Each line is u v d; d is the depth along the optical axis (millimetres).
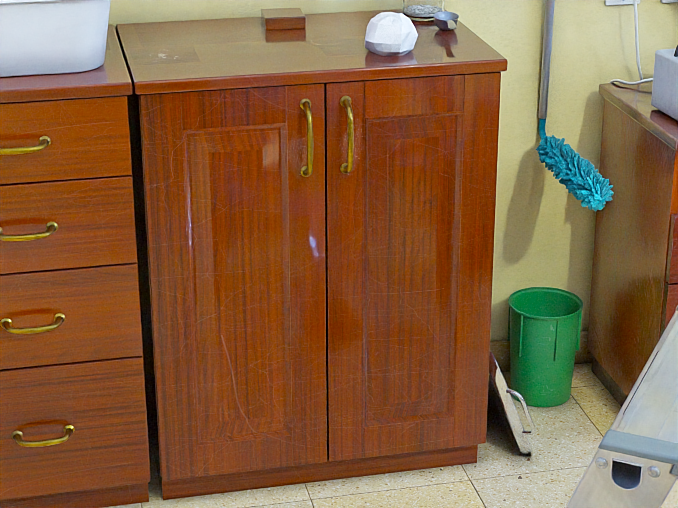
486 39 3112
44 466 2777
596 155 3274
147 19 2937
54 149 2547
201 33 2838
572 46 3161
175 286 2695
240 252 2699
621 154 3104
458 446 3019
